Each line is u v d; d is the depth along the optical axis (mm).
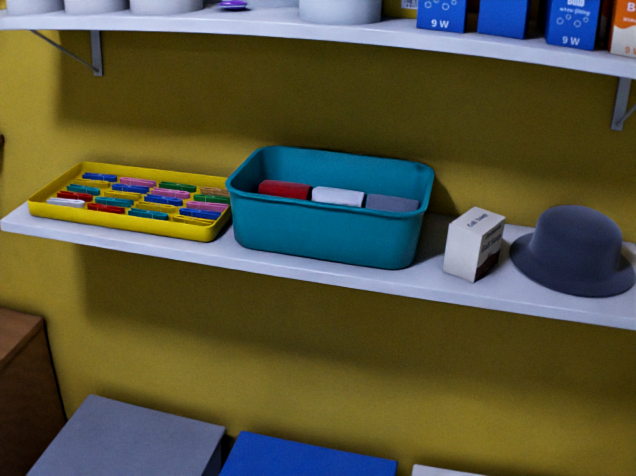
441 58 1060
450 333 1292
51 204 1118
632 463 1320
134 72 1216
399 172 1139
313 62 1121
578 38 784
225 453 1620
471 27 873
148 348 1524
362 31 820
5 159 1390
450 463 1447
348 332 1354
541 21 895
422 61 1071
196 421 1533
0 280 1563
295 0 968
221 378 1505
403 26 846
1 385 1421
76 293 1508
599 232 956
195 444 1466
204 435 1492
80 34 1207
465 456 1426
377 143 1157
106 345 1558
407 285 970
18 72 1281
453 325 1282
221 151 1244
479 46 789
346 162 1157
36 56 1253
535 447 1366
